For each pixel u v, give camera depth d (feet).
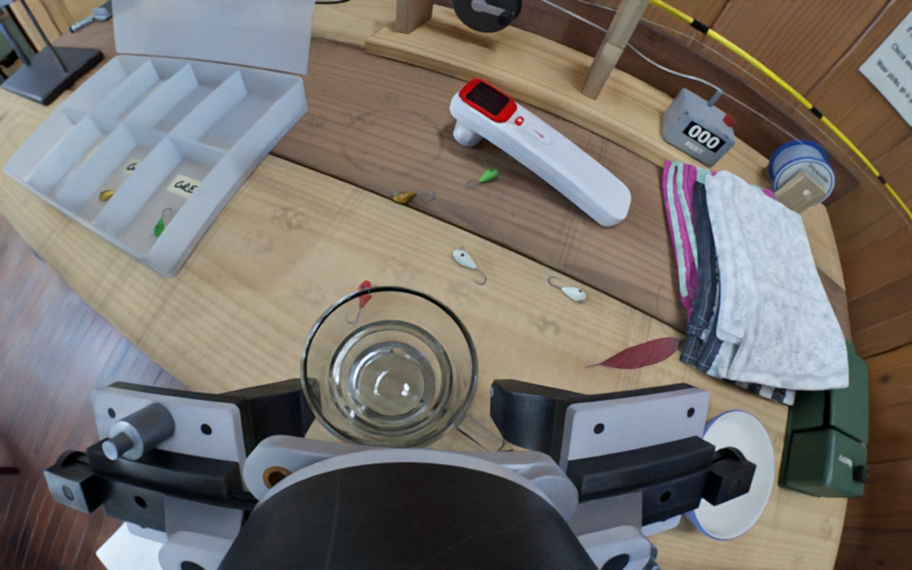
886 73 0.519
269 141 0.813
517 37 1.061
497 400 0.443
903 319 1.158
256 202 0.734
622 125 0.909
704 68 0.962
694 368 0.679
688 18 0.641
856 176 0.863
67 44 1.069
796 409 0.625
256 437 0.340
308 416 0.416
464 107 0.716
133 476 0.183
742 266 0.633
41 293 3.067
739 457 0.218
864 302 1.313
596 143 0.932
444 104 0.924
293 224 0.720
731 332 0.598
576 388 0.640
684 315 0.732
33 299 3.013
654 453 0.230
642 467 0.215
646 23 0.964
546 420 0.375
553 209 0.807
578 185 0.737
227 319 0.623
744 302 0.606
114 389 0.214
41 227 0.644
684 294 0.712
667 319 0.724
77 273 0.612
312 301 0.657
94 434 2.589
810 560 0.472
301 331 0.632
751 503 0.491
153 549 1.219
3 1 0.427
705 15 0.834
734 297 0.608
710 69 0.951
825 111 0.813
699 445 0.229
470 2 0.860
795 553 0.486
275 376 0.593
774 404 0.658
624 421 0.240
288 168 0.780
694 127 0.812
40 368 2.712
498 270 0.724
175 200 0.717
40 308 2.990
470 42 1.005
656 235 0.818
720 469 0.212
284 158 0.805
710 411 0.640
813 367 0.566
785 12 0.643
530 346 0.665
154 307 0.611
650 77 1.116
